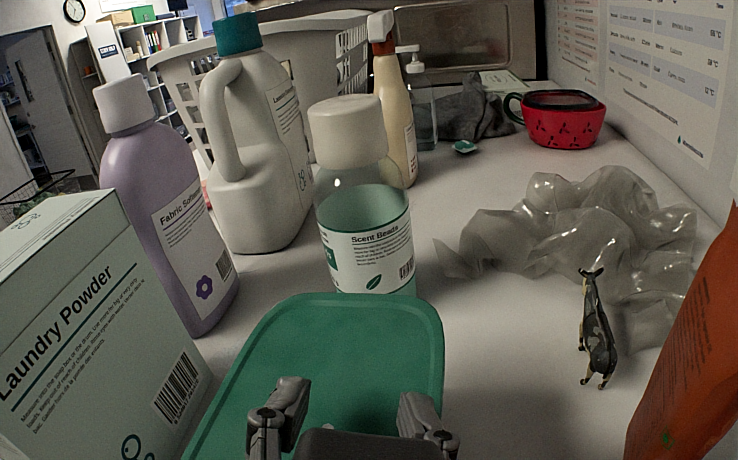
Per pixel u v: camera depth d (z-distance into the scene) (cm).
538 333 33.0
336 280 36.4
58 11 329.1
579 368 28.8
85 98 381.2
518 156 66.8
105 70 368.0
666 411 12.8
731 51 33.8
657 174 54.1
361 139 29.5
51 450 16.3
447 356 32.8
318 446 5.0
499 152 69.5
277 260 49.7
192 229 36.9
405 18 114.9
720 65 36.4
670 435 11.8
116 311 23.5
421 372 18.1
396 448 5.2
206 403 31.2
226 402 17.8
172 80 68.3
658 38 50.0
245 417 16.9
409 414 13.1
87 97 382.7
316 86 68.9
